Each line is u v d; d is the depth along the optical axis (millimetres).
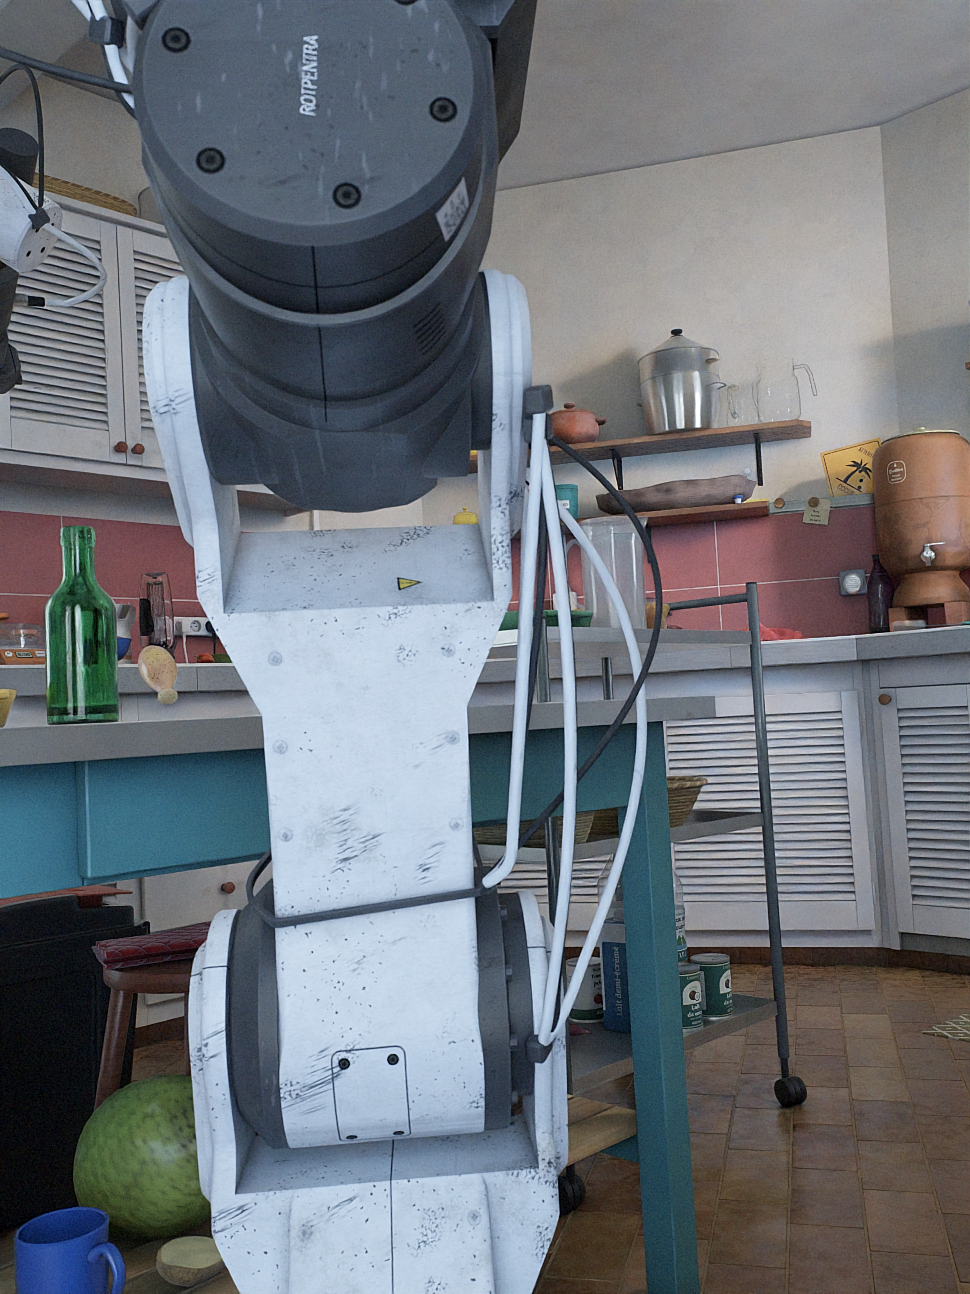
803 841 3512
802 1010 2999
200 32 387
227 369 505
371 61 389
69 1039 2008
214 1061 621
